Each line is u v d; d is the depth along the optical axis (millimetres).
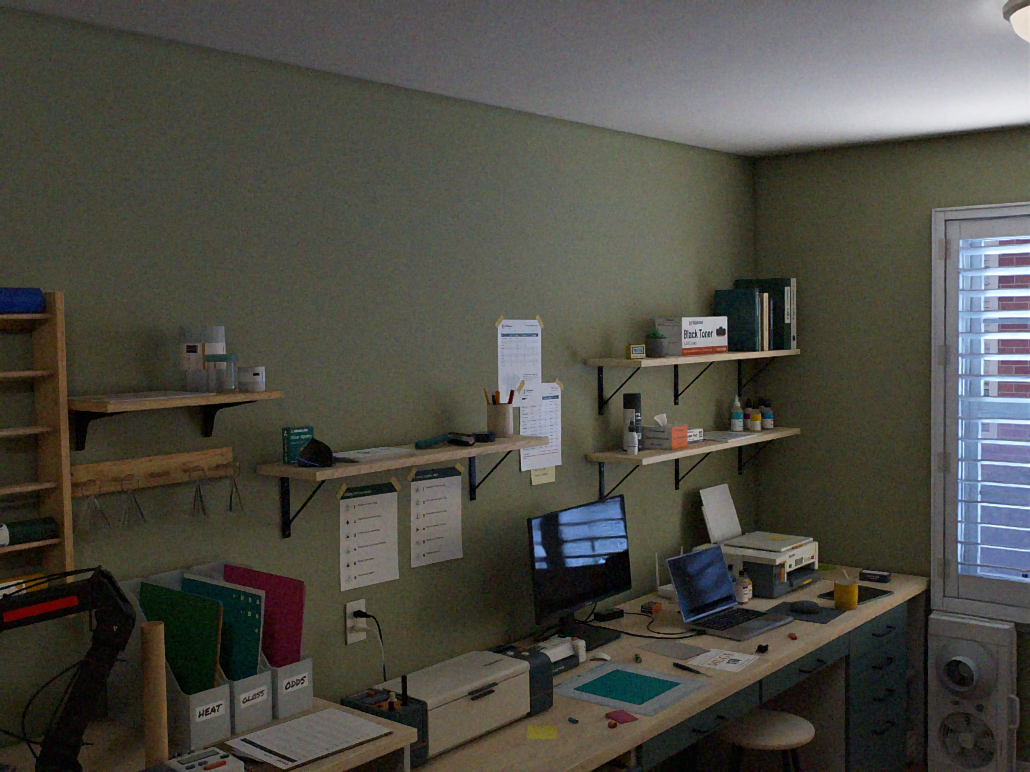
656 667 3340
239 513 2815
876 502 4551
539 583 3404
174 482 2650
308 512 2985
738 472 4770
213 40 2644
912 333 4422
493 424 3387
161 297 2633
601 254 3975
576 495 3894
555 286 3778
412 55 2829
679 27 2595
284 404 2916
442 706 2675
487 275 3512
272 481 2891
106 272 2524
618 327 4066
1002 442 4179
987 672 4123
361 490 3127
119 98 2539
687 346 4128
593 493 3970
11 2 2305
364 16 2456
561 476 3826
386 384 3192
